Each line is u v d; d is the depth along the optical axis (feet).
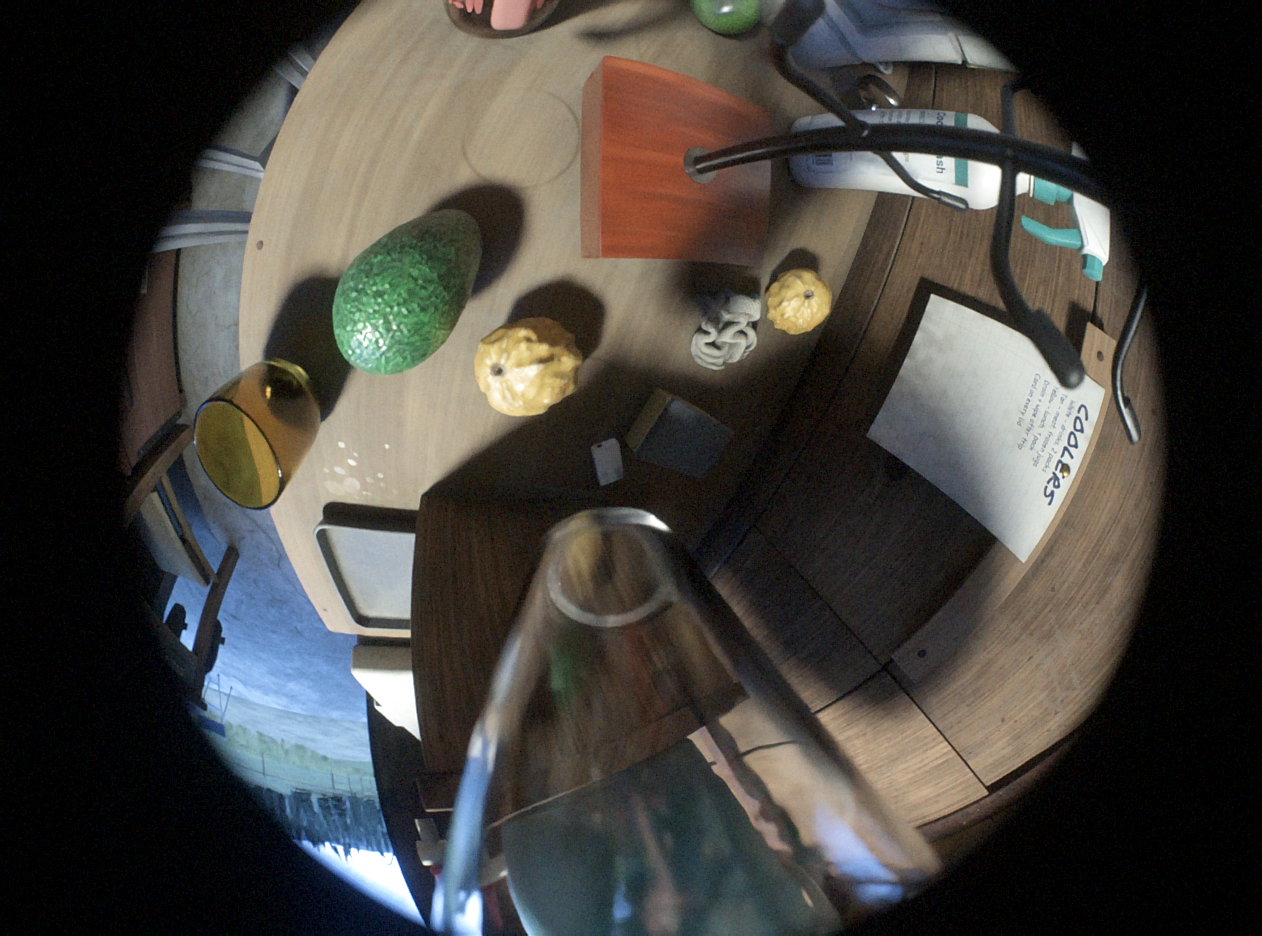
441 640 0.445
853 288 1.072
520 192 0.483
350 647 3.879
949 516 0.695
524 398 0.558
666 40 0.326
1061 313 0.297
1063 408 0.310
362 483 0.625
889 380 0.942
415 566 0.552
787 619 1.156
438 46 0.169
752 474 1.471
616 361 0.824
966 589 0.534
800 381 1.299
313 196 0.242
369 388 0.535
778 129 0.578
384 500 0.685
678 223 0.541
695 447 0.993
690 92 0.362
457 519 0.741
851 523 1.018
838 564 1.029
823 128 0.226
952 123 0.187
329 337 0.425
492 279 0.565
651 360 0.873
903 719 0.577
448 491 0.781
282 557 2.385
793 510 1.252
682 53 0.362
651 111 0.372
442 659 0.412
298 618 2.880
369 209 0.340
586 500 1.041
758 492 1.426
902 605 0.767
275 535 2.223
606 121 0.361
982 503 0.547
